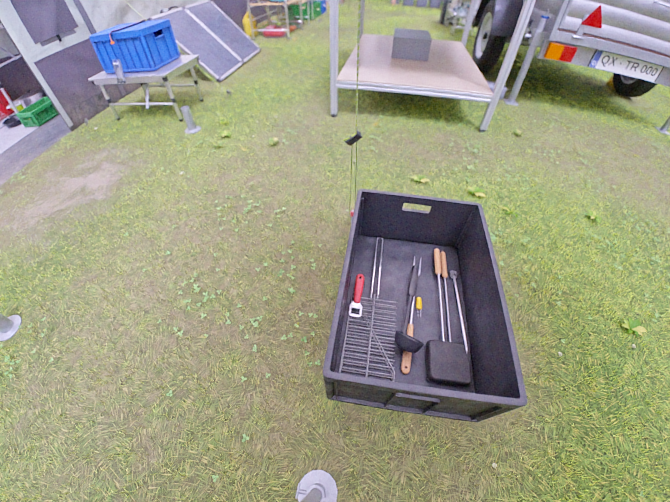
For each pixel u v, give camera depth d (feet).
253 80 7.162
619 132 5.734
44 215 3.694
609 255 3.286
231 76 7.430
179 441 2.009
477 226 2.703
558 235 3.501
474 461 1.952
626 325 2.591
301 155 4.645
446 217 2.950
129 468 1.862
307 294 2.897
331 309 2.787
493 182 4.229
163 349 2.483
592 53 5.131
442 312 2.729
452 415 2.105
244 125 5.390
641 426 2.028
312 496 1.277
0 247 3.278
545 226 3.607
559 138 5.319
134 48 4.551
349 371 2.346
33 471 1.750
